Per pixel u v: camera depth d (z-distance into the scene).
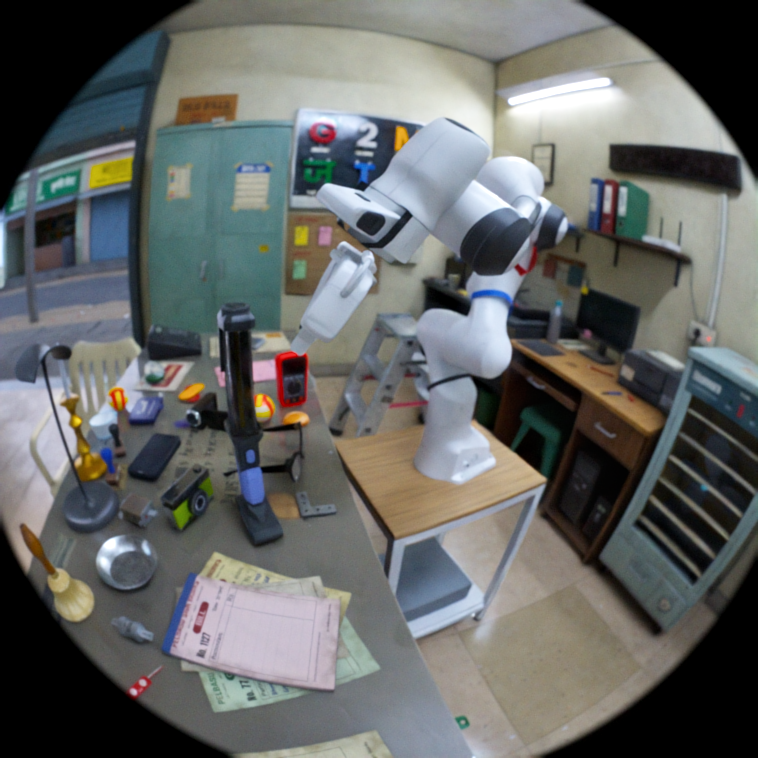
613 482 1.575
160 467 0.620
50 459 1.601
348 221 0.334
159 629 0.330
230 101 1.812
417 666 0.353
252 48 1.925
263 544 0.525
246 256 2.190
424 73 2.408
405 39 2.218
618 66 1.342
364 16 1.851
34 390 2.281
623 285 1.821
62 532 0.409
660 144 1.313
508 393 2.119
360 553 0.536
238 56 1.923
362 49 2.184
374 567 0.511
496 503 0.852
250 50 1.928
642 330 1.719
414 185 0.360
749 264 0.981
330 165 2.488
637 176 1.548
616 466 1.519
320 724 0.261
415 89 2.458
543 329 2.104
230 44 1.843
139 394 0.899
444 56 2.368
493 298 0.795
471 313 0.798
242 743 0.211
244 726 0.235
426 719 0.277
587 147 1.856
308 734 0.244
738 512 0.725
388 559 0.775
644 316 1.696
